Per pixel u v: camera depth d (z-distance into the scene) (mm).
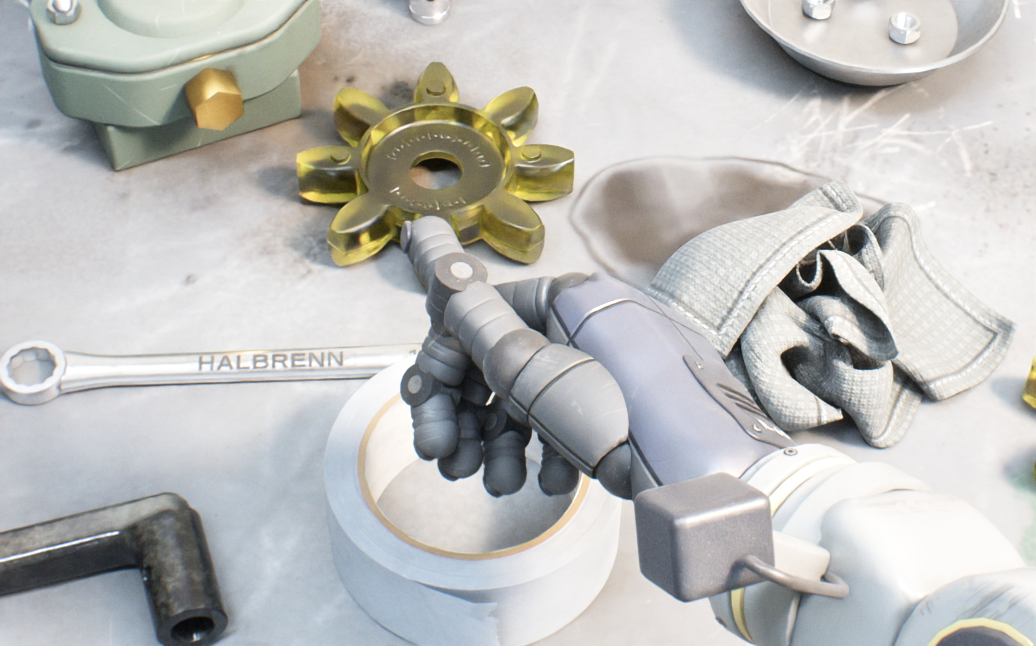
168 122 865
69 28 845
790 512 537
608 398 577
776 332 778
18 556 715
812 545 511
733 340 783
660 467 562
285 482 774
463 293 607
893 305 847
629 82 949
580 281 612
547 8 983
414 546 705
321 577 744
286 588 739
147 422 789
